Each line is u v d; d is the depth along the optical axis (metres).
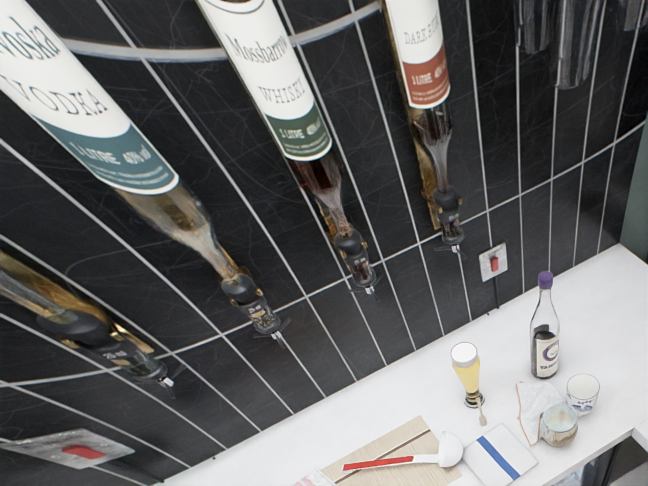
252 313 0.837
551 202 1.148
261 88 0.657
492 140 0.949
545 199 1.130
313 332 1.045
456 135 0.903
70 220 0.758
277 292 0.928
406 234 0.990
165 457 1.086
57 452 0.977
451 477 1.075
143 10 0.690
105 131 0.633
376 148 0.842
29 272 0.775
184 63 0.711
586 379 1.084
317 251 0.911
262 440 1.171
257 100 0.670
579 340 1.246
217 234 0.812
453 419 1.155
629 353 1.210
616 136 1.125
